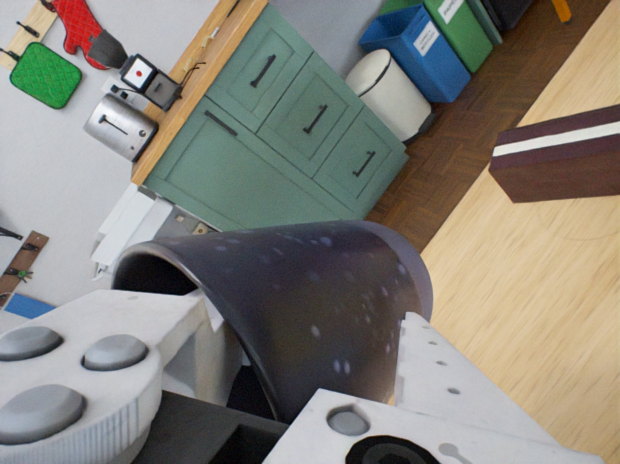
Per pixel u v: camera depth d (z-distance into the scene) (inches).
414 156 65.03
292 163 54.68
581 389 9.11
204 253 3.41
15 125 56.28
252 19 45.02
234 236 4.02
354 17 71.01
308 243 4.30
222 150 50.31
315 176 56.91
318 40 69.82
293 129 53.26
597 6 52.07
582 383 9.15
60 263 65.44
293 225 4.95
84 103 58.76
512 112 53.77
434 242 14.69
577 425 8.83
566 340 9.84
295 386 2.89
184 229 72.14
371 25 67.52
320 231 4.78
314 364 3.12
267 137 51.83
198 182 50.52
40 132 57.80
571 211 11.41
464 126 59.61
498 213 13.23
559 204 11.79
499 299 11.68
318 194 58.21
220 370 2.90
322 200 58.88
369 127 58.05
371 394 3.76
